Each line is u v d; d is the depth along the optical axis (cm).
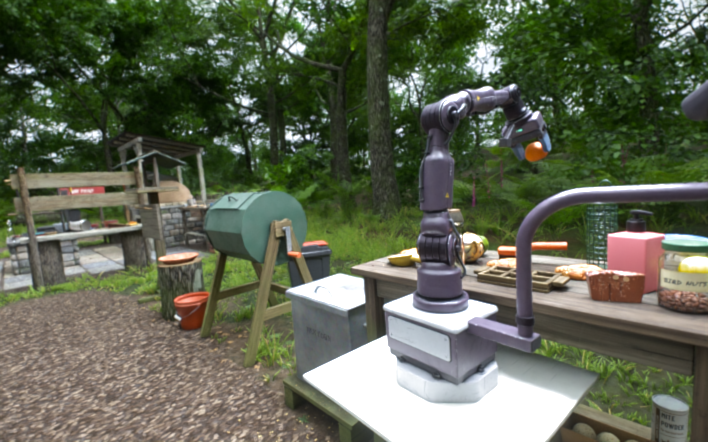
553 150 1789.6
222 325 270.1
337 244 532.3
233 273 440.3
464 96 82.1
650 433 98.7
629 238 79.7
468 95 82.5
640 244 77.9
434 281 78.3
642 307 71.4
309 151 1100.1
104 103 2073.5
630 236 79.8
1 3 1239.2
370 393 79.3
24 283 466.8
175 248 683.5
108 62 1483.7
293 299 157.6
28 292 397.9
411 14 1166.0
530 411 70.7
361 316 139.2
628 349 69.9
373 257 450.8
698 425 62.9
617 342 71.1
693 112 54.0
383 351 98.2
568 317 73.1
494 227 558.1
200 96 2409.0
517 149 102.4
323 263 314.3
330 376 87.3
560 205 59.2
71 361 229.0
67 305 354.4
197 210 622.3
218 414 163.1
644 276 72.7
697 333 59.5
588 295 79.7
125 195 474.6
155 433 153.7
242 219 204.8
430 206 77.8
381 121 807.7
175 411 168.0
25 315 331.0
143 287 403.7
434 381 74.6
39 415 172.4
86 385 198.0
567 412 69.9
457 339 70.9
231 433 149.9
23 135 2988.0
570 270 92.4
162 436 151.5
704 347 61.2
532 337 64.4
